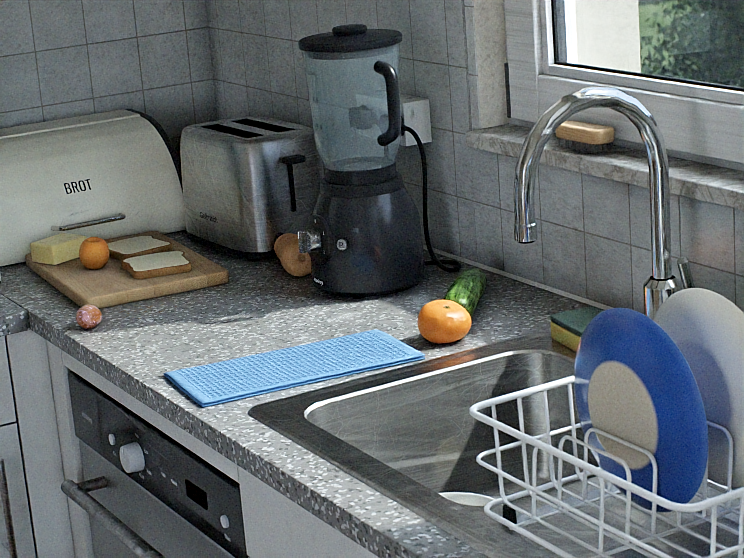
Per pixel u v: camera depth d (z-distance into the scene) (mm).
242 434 1919
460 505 1672
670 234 1955
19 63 3040
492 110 2478
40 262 2681
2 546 2574
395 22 2609
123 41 3133
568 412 2103
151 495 2298
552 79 2344
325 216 2409
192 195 2777
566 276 2347
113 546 2487
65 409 2529
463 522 1631
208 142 2698
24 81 3051
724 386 1553
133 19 3134
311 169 2673
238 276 2589
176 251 2639
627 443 1544
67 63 3086
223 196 2680
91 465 2500
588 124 2257
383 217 2389
